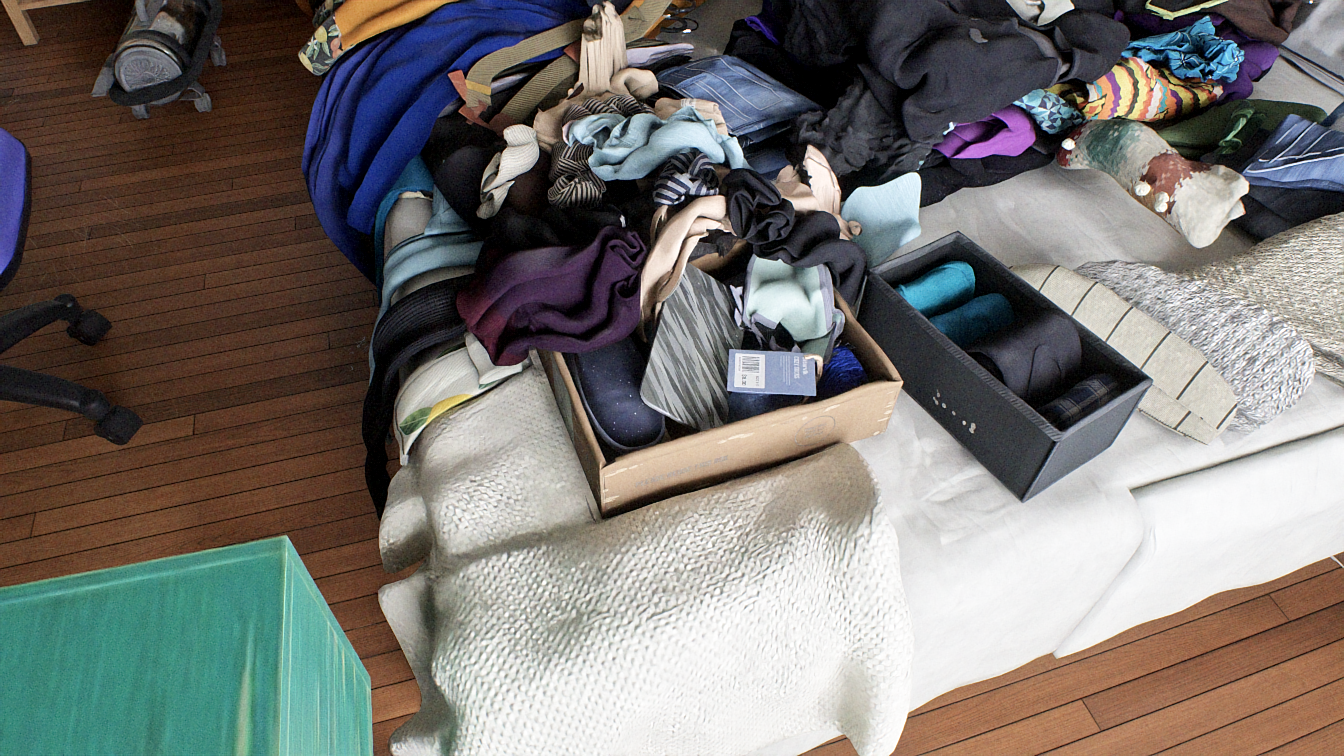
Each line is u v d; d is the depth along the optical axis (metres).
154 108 2.523
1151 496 0.888
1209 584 1.094
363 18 1.261
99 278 2.000
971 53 1.077
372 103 1.202
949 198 1.231
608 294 0.886
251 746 0.462
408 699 1.339
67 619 0.509
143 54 2.275
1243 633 1.435
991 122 1.206
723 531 0.789
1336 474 0.954
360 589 1.467
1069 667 1.393
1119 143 1.095
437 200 1.148
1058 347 0.861
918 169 1.180
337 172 1.285
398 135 1.182
